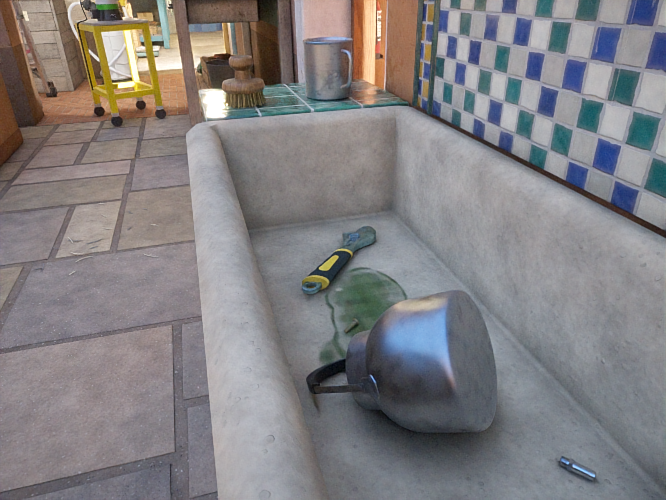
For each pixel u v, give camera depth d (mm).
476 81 750
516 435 527
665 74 453
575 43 550
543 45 600
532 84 629
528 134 651
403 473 489
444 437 526
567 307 554
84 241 1862
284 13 2523
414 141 879
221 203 560
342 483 481
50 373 1232
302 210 979
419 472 490
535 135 637
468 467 494
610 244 485
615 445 511
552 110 601
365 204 1011
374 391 491
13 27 3270
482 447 514
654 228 498
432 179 832
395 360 470
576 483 476
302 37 2393
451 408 448
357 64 2458
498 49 686
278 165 924
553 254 564
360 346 529
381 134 951
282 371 332
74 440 1049
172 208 2120
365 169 975
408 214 953
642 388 469
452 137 777
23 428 1080
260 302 400
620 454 503
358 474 489
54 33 4300
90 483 959
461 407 444
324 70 996
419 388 457
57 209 2133
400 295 763
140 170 2557
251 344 341
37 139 3115
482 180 684
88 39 4920
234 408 293
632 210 509
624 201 517
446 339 449
